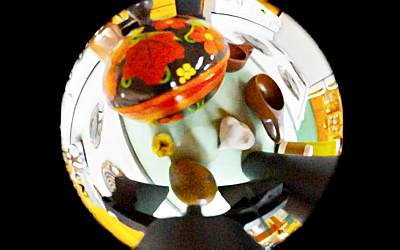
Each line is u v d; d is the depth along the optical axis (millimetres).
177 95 57
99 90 142
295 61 254
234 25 191
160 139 142
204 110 171
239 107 177
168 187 98
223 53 56
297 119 178
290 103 186
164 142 144
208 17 145
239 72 190
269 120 151
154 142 141
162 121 88
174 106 69
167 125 164
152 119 77
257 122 175
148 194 52
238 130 118
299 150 91
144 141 157
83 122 116
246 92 150
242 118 174
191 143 163
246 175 135
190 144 162
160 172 151
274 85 136
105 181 106
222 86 181
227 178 157
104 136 141
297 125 172
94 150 128
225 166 160
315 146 581
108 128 146
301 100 200
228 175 158
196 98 76
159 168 152
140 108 53
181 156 159
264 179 51
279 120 115
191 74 50
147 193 52
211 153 162
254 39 215
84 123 124
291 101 188
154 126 163
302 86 223
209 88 77
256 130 173
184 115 96
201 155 161
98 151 131
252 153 151
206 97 88
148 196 51
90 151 122
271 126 148
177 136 163
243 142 116
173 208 133
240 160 163
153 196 58
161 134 144
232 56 174
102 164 124
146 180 137
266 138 172
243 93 182
